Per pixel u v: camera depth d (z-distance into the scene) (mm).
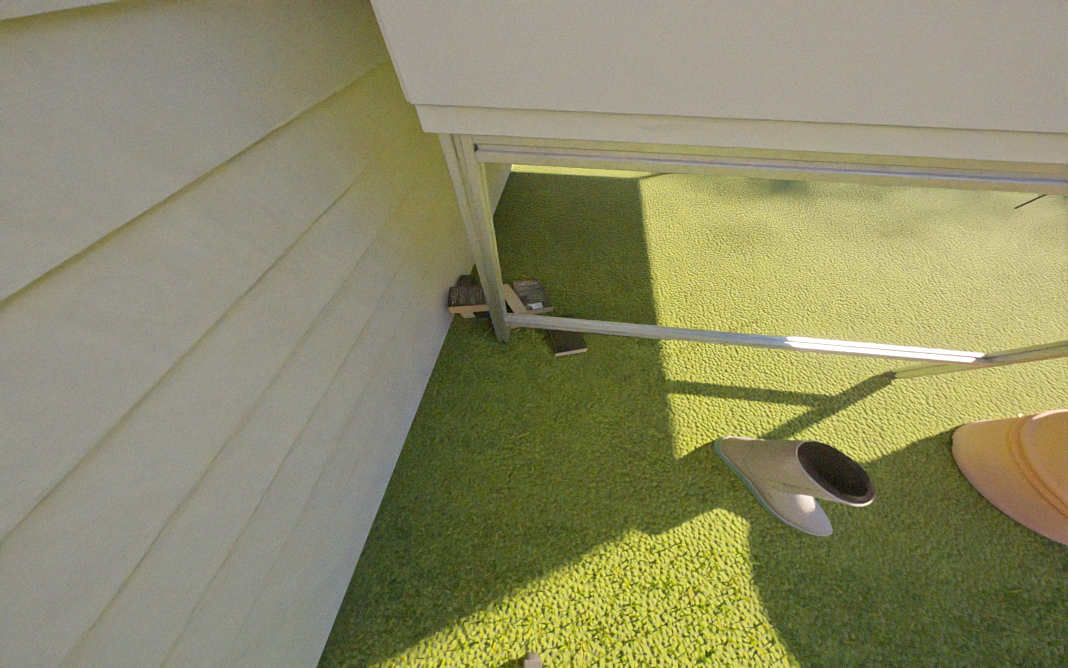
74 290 188
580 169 1596
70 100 174
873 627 550
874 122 218
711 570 610
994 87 192
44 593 195
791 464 530
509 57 203
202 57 231
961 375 876
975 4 159
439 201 710
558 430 777
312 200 350
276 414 353
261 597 378
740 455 659
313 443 423
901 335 960
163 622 266
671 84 209
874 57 184
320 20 326
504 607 576
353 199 426
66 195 176
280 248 318
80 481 205
